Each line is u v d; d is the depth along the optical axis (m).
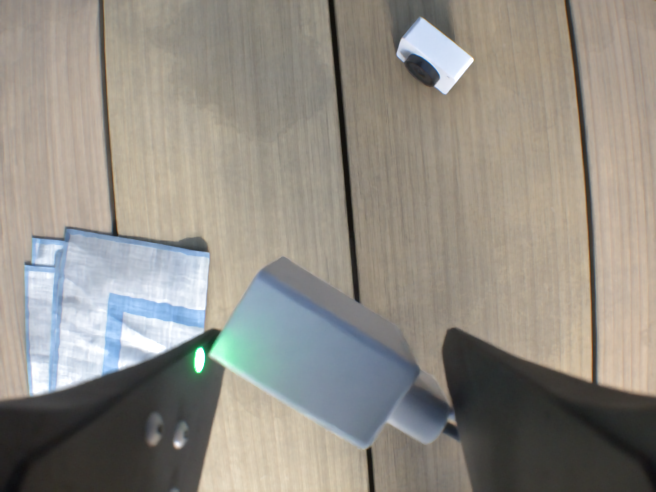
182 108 0.380
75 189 0.386
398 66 0.372
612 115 0.368
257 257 0.384
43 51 0.381
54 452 0.056
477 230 0.377
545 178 0.373
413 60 0.340
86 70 0.381
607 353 0.378
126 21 0.378
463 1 0.368
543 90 0.369
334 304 0.134
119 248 0.385
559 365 0.380
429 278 0.380
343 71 0.374
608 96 0.368
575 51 0.370
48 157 0.385
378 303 0.382
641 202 0.371
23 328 0.394
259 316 0.120
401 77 0.373
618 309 0.376
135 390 0.080
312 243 0.382
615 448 0.055
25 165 0.386
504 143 0.372
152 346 0.386
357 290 0.422
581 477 0.063
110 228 0.387
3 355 0.396
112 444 0.071
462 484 0.388
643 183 0.370
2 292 0.393
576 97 0.369
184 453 0.105
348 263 0.382
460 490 0.388
